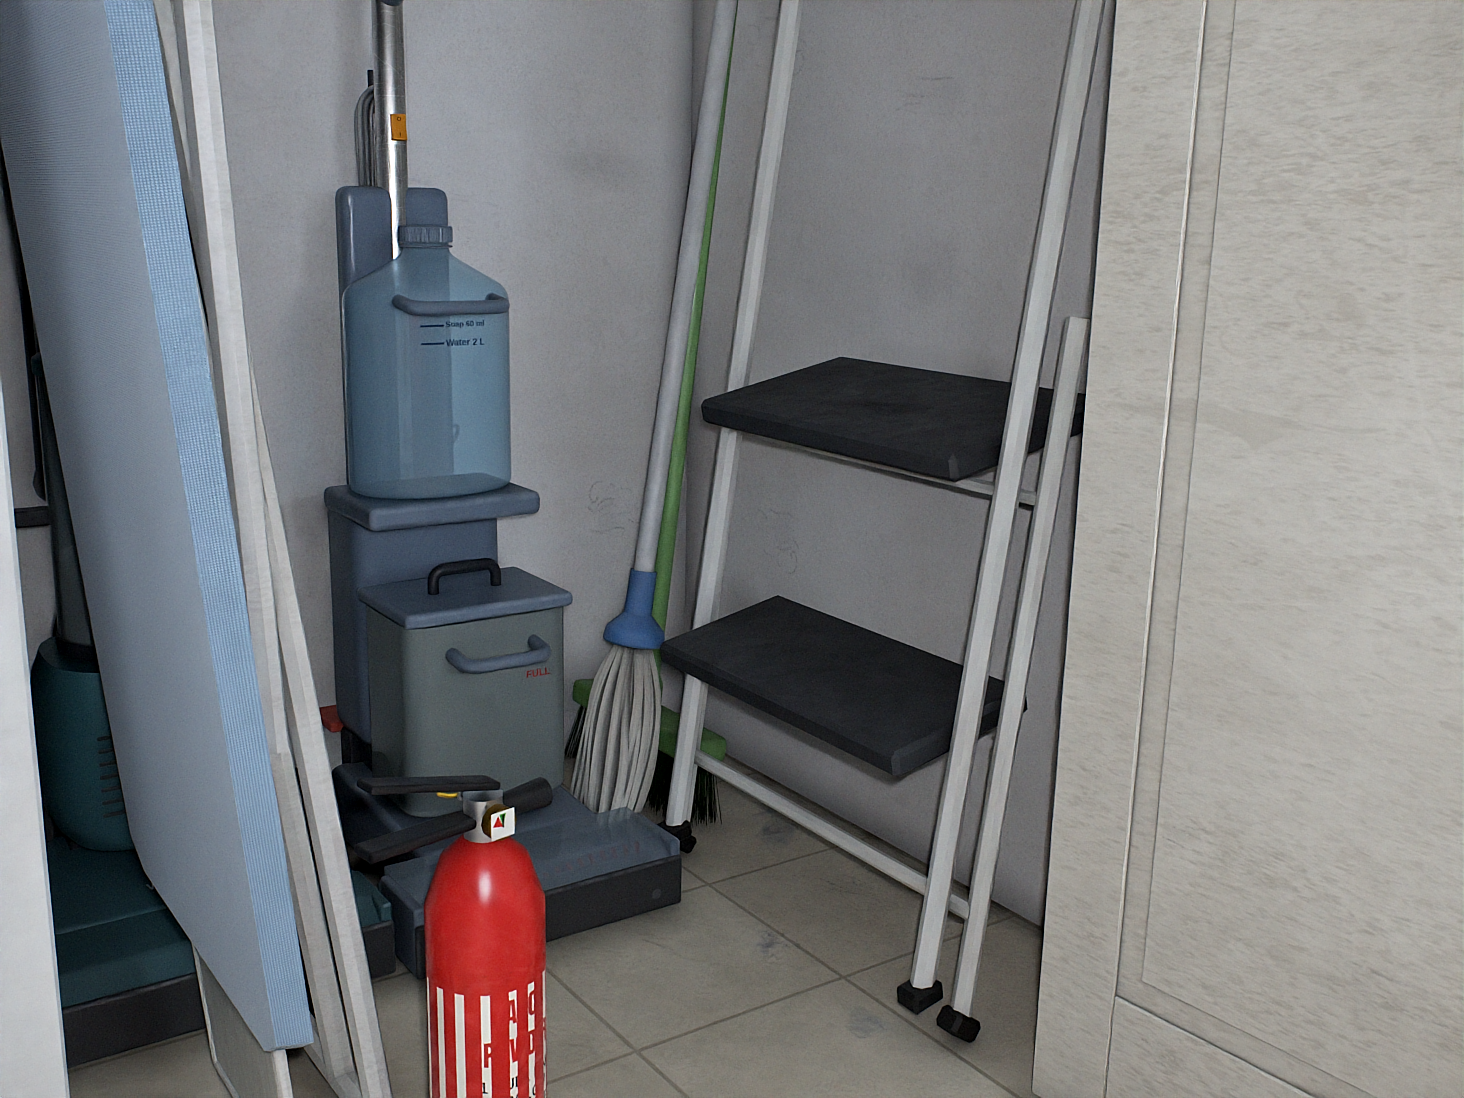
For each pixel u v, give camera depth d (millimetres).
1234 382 960
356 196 1511
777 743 1843
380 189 1528
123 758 1116
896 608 1623
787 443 1483
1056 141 1168
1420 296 858
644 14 1771
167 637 894
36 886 839
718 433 1871
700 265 1694
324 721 1640
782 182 1701
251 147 1541
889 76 1532
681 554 1966
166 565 855
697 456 1917
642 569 1654
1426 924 906
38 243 975
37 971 849
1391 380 878
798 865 1621
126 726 1076
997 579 1216
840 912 1515
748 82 1732
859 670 1384
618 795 1632
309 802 997
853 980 1383
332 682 1716
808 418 1358
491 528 1607
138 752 1057
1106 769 1083
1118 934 1096
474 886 983
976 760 1545
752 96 1729
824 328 1669
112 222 792
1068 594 1410
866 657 1409
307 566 1670
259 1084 1029
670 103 1816
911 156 1518
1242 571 974
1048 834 1470
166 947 1262
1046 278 1178
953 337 1499
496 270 1728
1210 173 957
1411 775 901
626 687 1645
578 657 1905
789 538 1772
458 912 983
